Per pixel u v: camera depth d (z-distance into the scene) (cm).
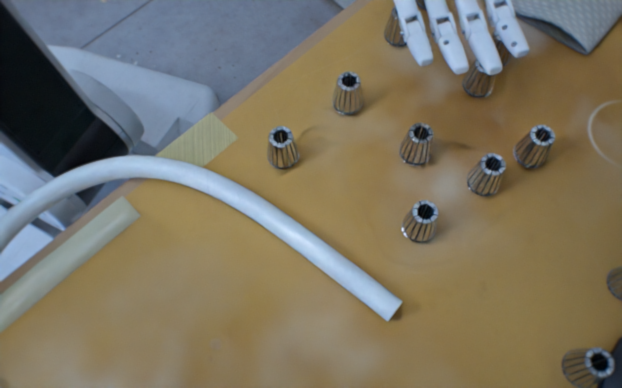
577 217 43.0
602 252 41.8
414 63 49.1
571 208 43.3
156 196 44.1
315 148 45.7
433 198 43.8
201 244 42.4
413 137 42.0
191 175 42.9
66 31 159.0
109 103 82.2
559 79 48.2
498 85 48.0
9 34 64.8
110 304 40.6
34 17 161.2
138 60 154.5
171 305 40.5
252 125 46.6
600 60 49.0
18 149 72.4
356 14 51.4
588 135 45.9
